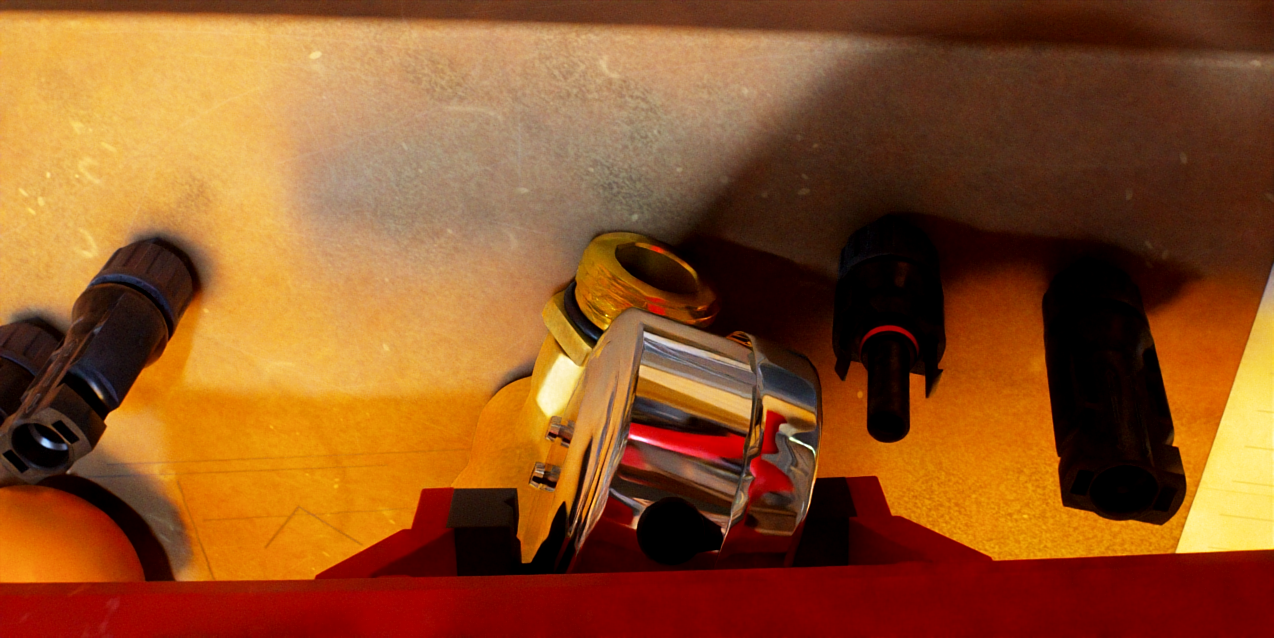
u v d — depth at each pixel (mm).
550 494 253
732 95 292
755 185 302
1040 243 301
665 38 288
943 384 322
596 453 229
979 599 193
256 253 324
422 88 299
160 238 325
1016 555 344
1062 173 293
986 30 285
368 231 318
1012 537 342
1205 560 201
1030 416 324
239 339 337
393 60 296
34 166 319
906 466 334
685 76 291
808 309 316
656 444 225
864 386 324
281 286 328
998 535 342
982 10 292
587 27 290
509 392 323
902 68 285
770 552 224
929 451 331
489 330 328
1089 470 255
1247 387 313
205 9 299
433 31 293
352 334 333
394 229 317
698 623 190
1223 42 280
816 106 291
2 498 341
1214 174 289
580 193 307
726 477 226
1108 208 295
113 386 288
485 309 325
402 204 313
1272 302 302
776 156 298
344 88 301
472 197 311
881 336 273
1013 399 322
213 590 199
